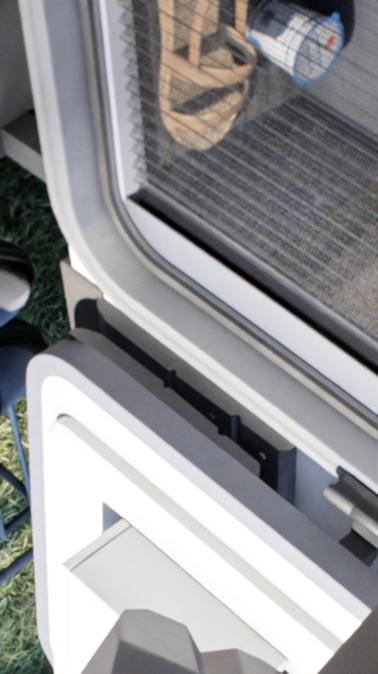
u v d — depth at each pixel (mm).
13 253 1445
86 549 1271
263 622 1212
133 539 1282
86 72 1118
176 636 102
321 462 1182
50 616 1623
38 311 2023
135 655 97
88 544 1275
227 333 1225
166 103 1117
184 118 1109
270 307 1177
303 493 1267
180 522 1236
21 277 1446
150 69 1167
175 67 1155
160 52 1156
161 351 1276
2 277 1429
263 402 1191
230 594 1228
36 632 2648
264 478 1271
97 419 1272
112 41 1092
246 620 1233
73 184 1202
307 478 1242
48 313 2045
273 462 1237
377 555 1236
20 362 1544
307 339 1166
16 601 2524
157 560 1269
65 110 1131
